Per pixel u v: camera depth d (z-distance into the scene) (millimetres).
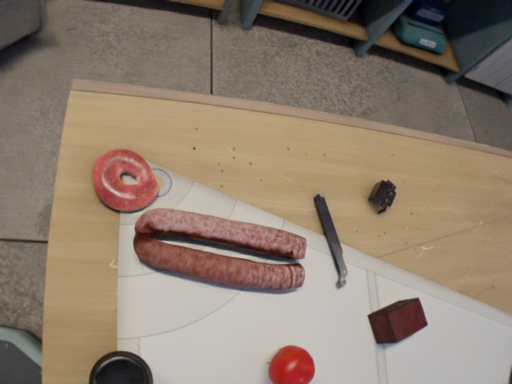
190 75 1580
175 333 468
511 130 2428
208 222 502
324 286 568
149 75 1509
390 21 1760
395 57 2167
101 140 521
